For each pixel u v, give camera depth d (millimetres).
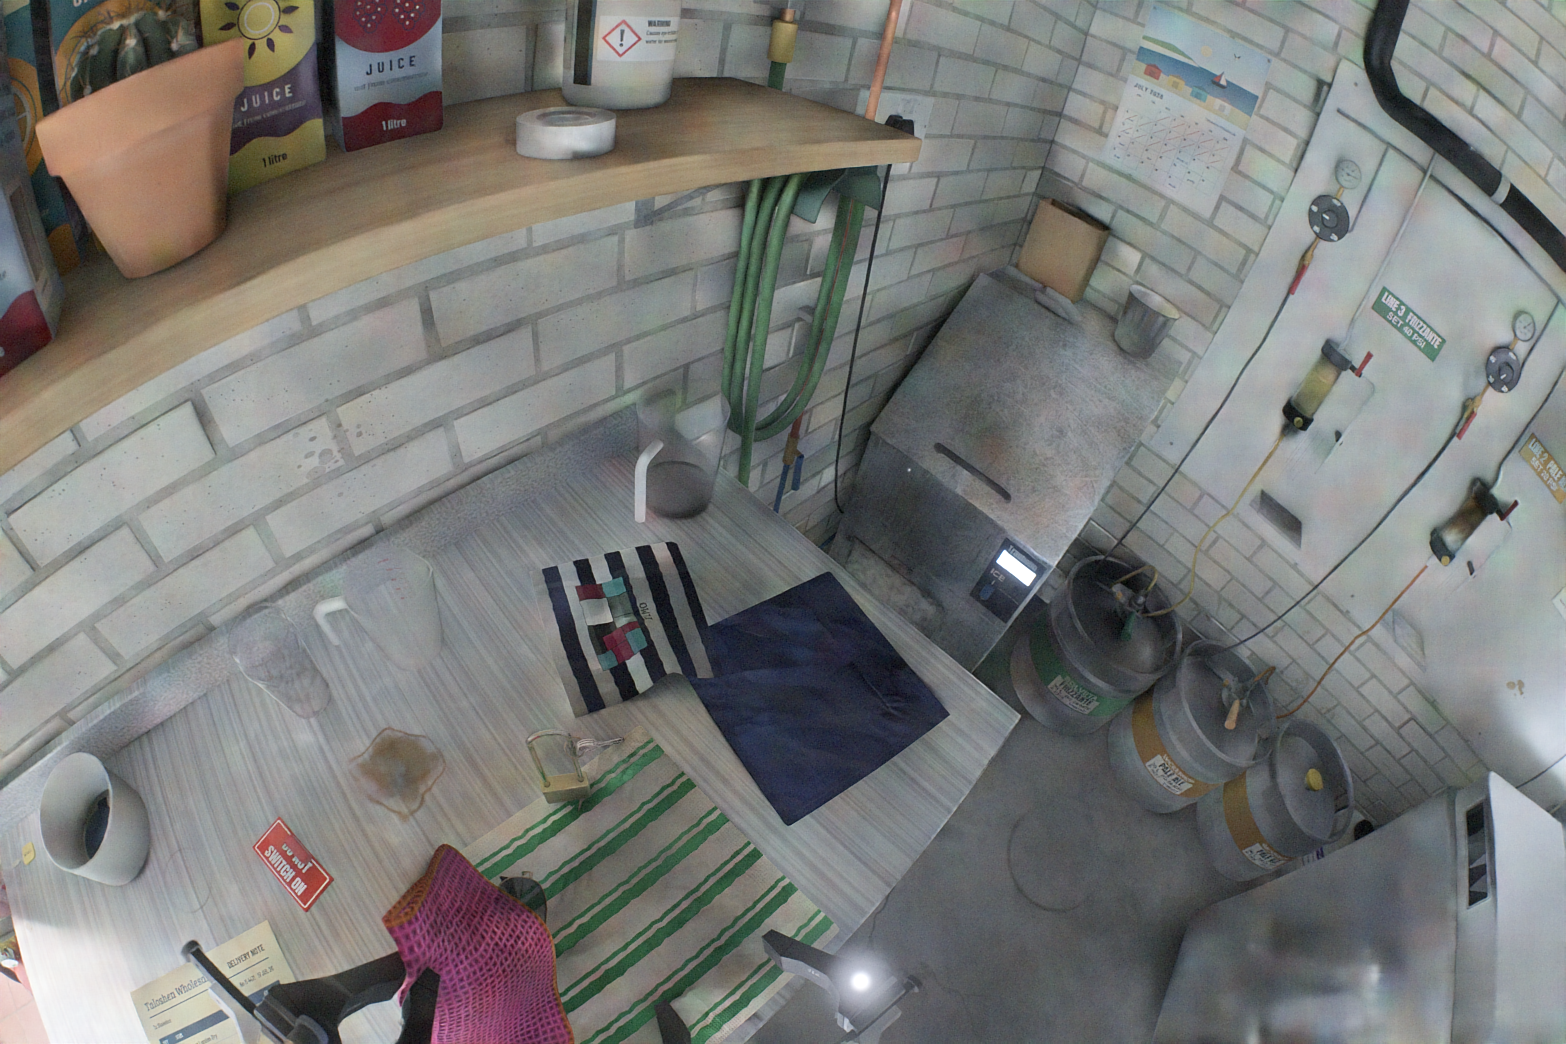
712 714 575
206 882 336
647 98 381
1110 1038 976
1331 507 1092
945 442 1278
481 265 511
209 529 415
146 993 233
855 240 767
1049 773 1501
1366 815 1191
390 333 474
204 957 148
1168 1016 945
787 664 626
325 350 432
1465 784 877
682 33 487
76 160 108
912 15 675
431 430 577
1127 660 1420
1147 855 1335
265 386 402
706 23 495
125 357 144
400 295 464
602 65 351
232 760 424
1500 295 578
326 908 367
